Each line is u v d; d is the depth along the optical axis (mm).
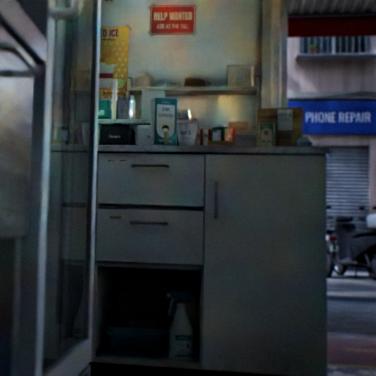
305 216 2616
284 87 4747
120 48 4915
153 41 4876
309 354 2563
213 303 2648
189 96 4787
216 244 2669
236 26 4774
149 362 2691
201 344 2659
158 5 4894
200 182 2704
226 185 2684
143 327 3002
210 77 4773
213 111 4745
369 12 6273
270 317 2603
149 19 4898
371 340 4236
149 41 4881
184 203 2708
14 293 1076
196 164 2714
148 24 4895
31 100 1087
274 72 4756
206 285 2660
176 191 2719
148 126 2979
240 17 4775
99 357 2730
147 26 4895
